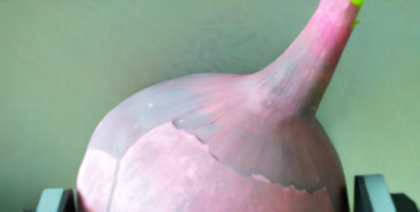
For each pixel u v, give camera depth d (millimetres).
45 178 271
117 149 204
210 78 216
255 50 245
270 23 242
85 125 262
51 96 259
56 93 259
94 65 254
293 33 242
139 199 195
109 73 254
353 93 247
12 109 263
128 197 197
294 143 202
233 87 207
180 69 251
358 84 245
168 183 193
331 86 247
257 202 192
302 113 204
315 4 238
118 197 199
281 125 202
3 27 253
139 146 200
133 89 255
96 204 205
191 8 243
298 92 202
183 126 200
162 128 201
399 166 253
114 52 251
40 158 268
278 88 203
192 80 217
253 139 198
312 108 205
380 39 239
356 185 212
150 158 197
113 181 201
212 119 200
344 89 246
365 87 245
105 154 206
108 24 248
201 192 191
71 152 266
